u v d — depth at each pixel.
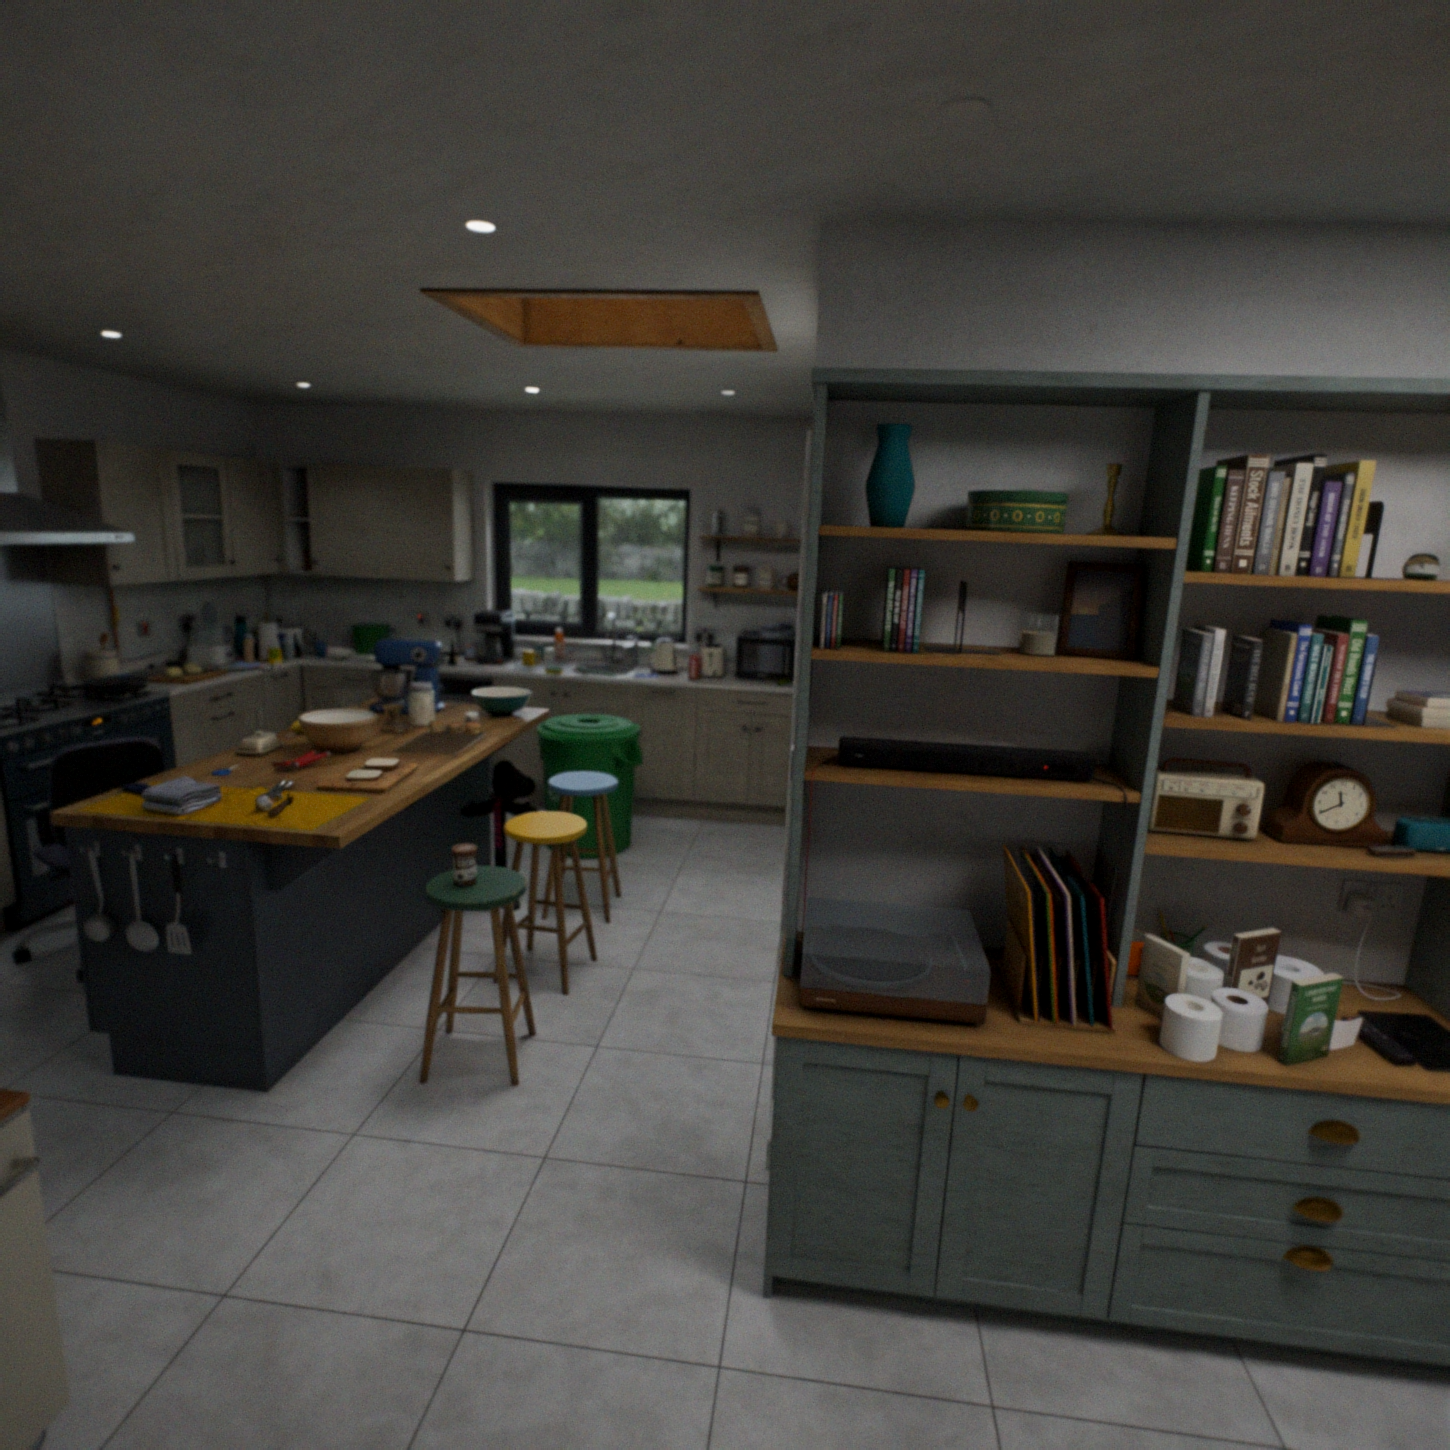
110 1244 2.310
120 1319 2.098
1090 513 2.197
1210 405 2.062
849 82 1.471
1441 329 2.027
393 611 6.371
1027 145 1.680
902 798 2.402
